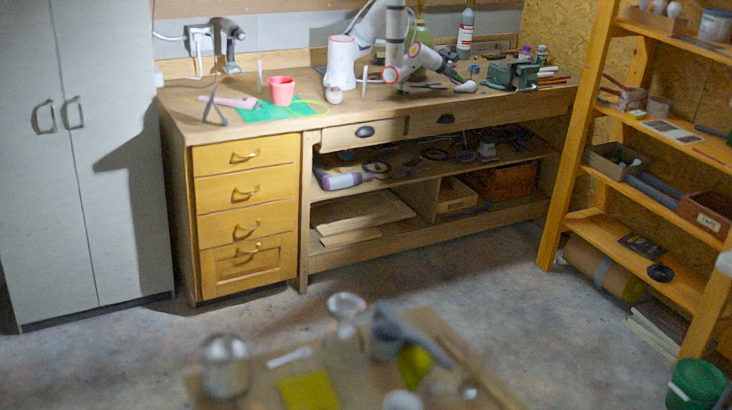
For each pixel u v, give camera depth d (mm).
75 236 2485
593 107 2841
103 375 2435
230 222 2582
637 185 2775
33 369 2429
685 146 2486
